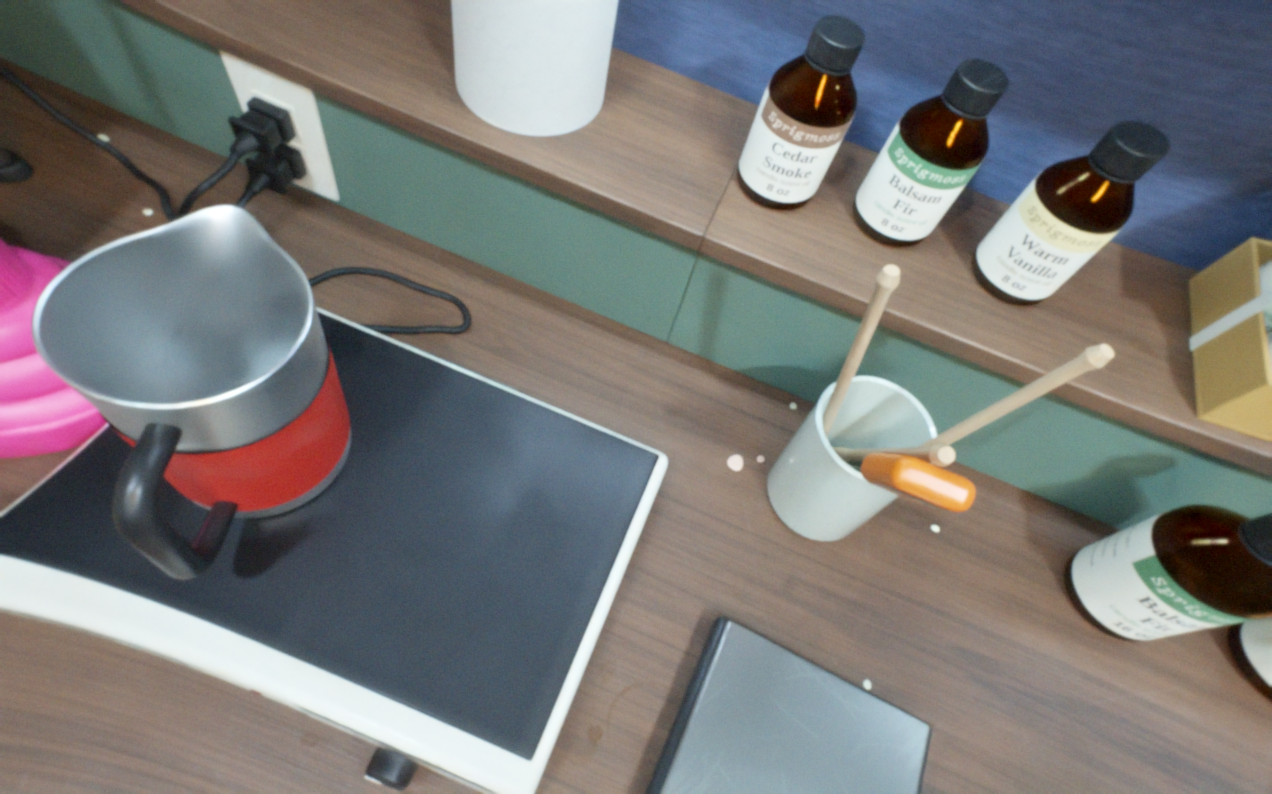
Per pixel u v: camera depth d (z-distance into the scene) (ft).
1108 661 1.885
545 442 1.702
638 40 1.990
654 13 1.916
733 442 2.015
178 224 1.263
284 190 2.010
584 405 1.991
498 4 1.517
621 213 1.750
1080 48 1.655
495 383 1.790
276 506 1.475
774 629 1.770
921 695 1.753
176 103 2.090
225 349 1.526
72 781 1.422
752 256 1.711
